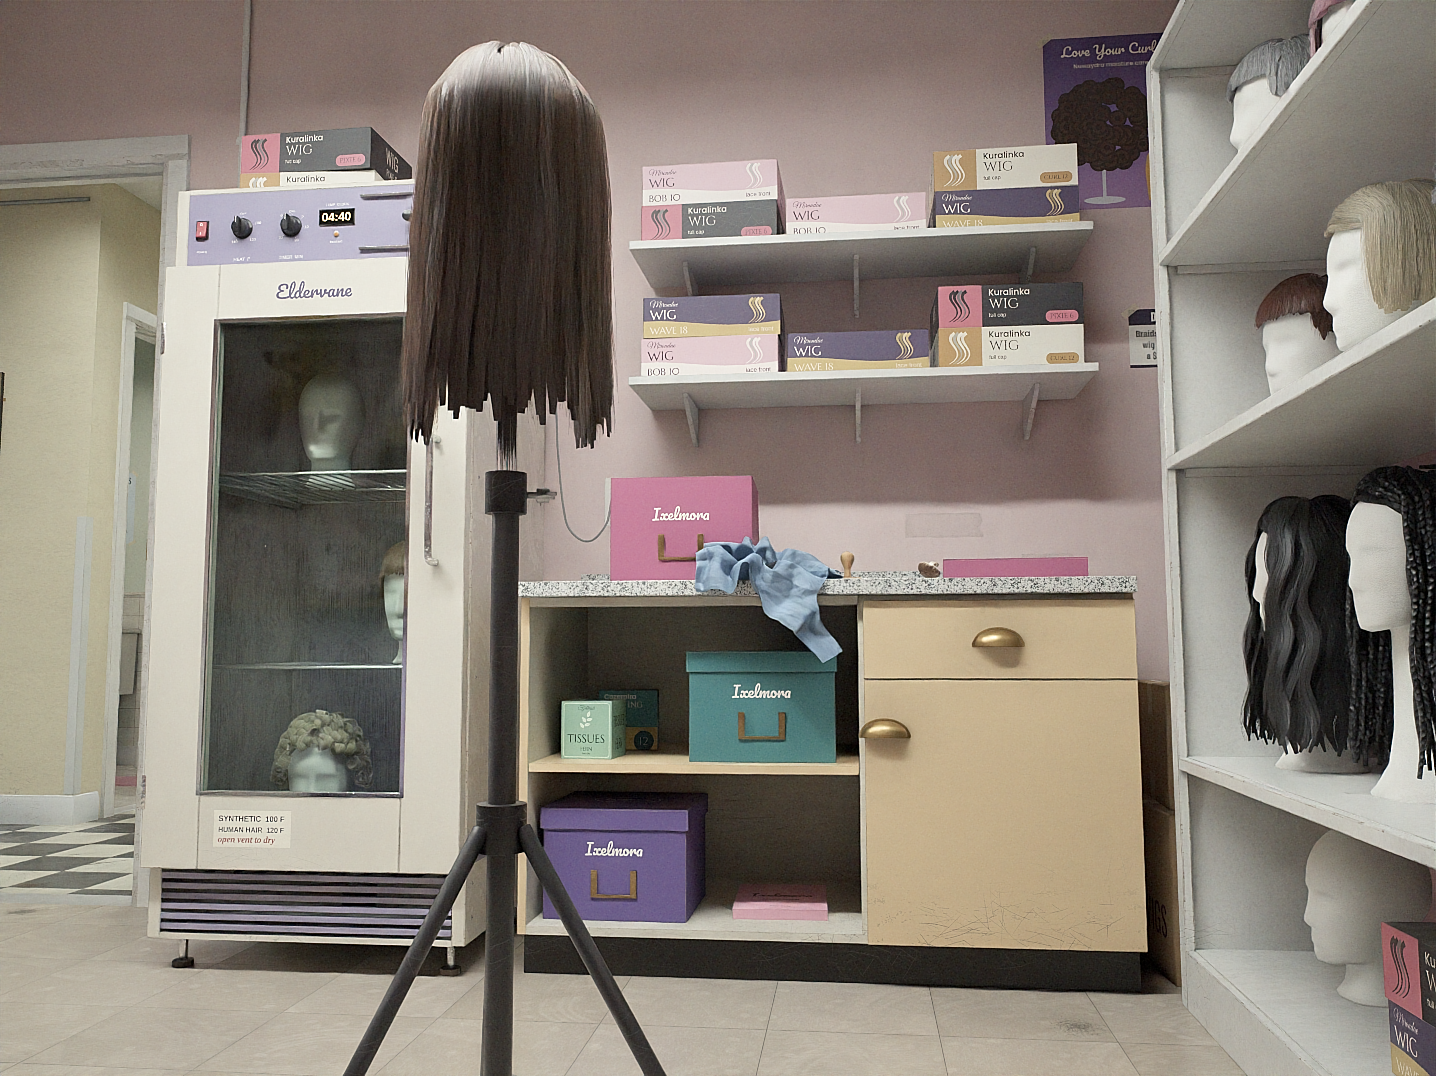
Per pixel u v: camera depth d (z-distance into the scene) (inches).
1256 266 91.53
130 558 272.48
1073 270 117.39
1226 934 87.49
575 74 125.70
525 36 126.80
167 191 129.42
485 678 101.01
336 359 124.25
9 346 187.45
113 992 91.96
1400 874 73.42
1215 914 87.71
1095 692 91.30
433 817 94.54
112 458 189.70
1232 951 86.74
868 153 121.04
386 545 121.66
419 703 95.57
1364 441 78.85
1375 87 62.78
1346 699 75.70
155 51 131.97
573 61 125.86
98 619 185.63
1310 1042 66.95
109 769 186.78
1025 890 90.54
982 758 91.85
